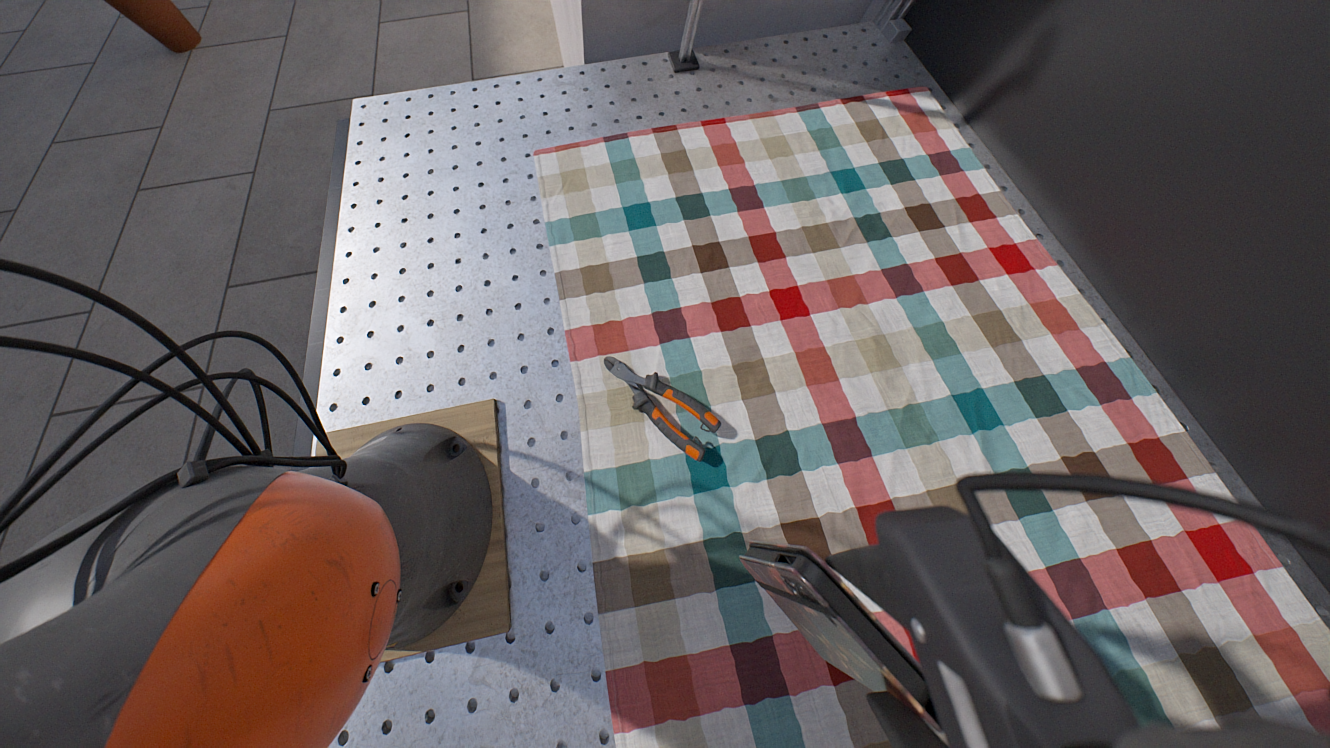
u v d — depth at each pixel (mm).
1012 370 683
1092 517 591
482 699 521
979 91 883
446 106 976
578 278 772
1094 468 618
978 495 606
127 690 179
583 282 768
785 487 615
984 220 809
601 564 579
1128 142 668
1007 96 831
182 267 1747
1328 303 514
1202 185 598
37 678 169
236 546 243
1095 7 679
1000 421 649
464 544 531
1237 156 563
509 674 530
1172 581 558
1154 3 614
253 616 219
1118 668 520
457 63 2271
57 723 163
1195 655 524
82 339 1616
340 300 763
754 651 535
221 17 2493
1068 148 747
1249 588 553
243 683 204
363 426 653
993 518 593
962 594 138
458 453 622
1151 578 559
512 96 986
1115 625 539
